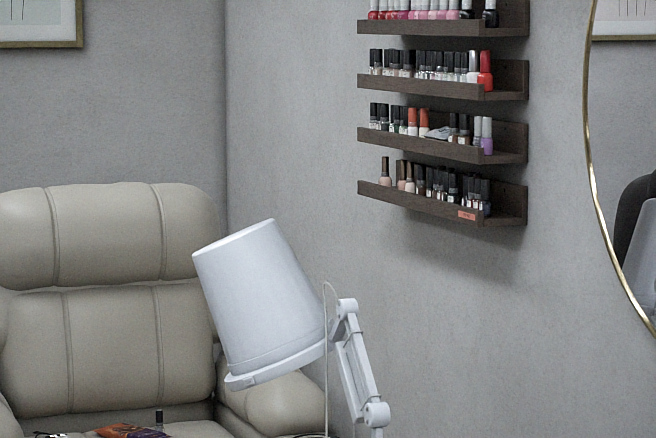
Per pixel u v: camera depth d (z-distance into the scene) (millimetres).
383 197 3199
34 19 4311
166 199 3820
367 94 3518
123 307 3775
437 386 3239
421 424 3326
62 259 3703
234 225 4521
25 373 3696
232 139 4497
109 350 3745
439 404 3234
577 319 2678
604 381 2603
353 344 2705
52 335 3714
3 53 4304
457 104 3081
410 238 3332
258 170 4286
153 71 4457
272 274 2757
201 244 3833
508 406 2939
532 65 2784
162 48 4458
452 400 3173
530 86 2794
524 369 2871
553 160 2729
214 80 4523
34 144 4363
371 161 3516
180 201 3831
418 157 3271
